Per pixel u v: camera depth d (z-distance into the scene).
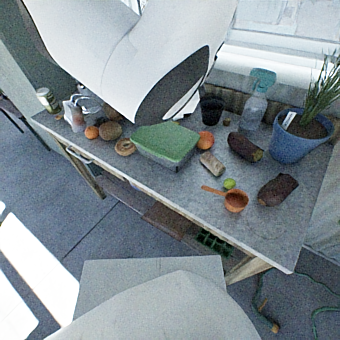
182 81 0.179
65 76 1.077
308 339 1.002
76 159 1.196
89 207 1.591
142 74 0.166
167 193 0.609
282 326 1.044
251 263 0.619
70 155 1.146
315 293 1.125
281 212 0.543
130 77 0.168
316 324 1.038
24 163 1.963
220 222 0.538
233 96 0.777
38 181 1.802
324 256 1.223
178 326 0.087
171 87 0.175
